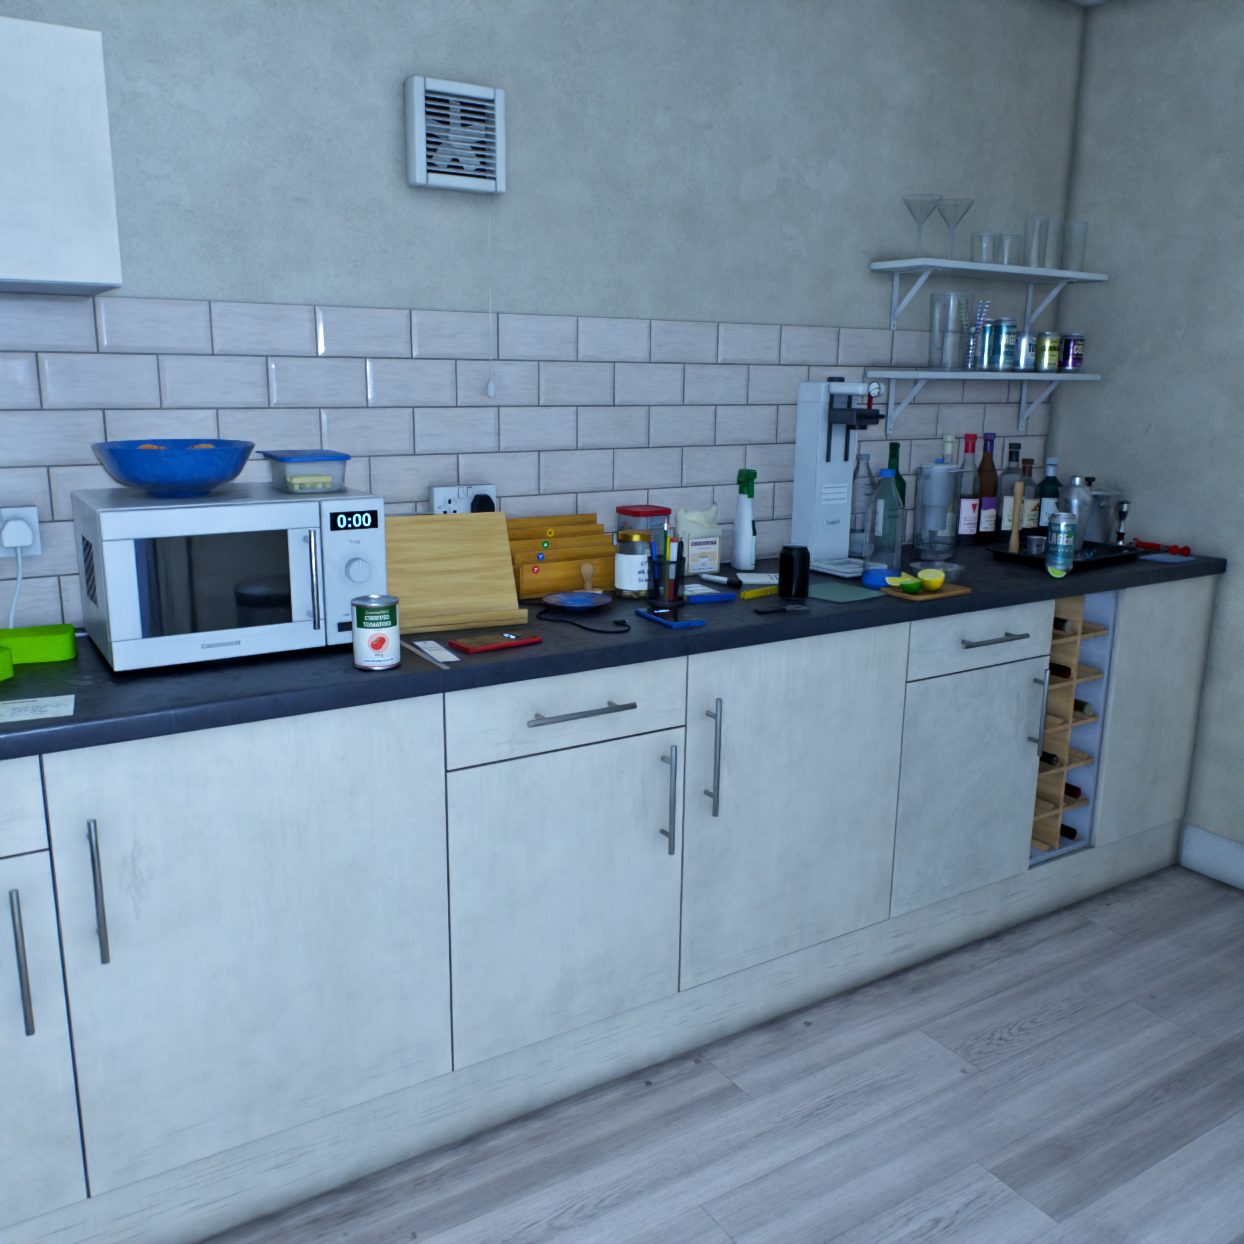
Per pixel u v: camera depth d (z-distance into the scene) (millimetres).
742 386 2797
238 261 2108
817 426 2693
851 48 2786
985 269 2925
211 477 1835
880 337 3016
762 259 2764
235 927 1733
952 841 2660
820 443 2698
